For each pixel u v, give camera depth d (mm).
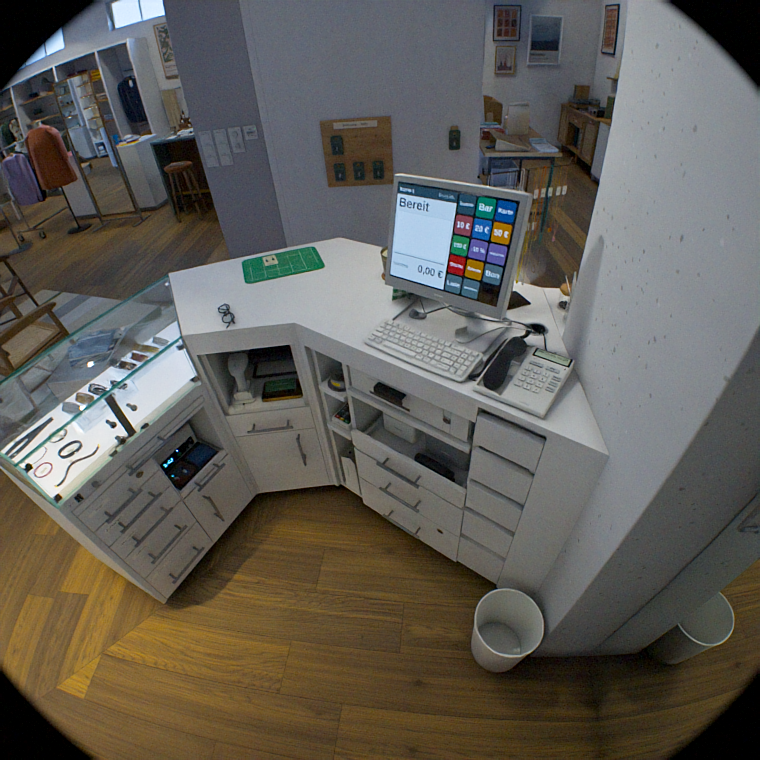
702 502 651
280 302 1361
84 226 5222
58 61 5773
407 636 1421
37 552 1712
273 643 1424
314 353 1339
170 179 4589
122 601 1548
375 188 2605
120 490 1192
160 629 1465
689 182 531
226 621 1487
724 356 480
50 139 4354
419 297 1250
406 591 1544
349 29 2021
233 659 1384
